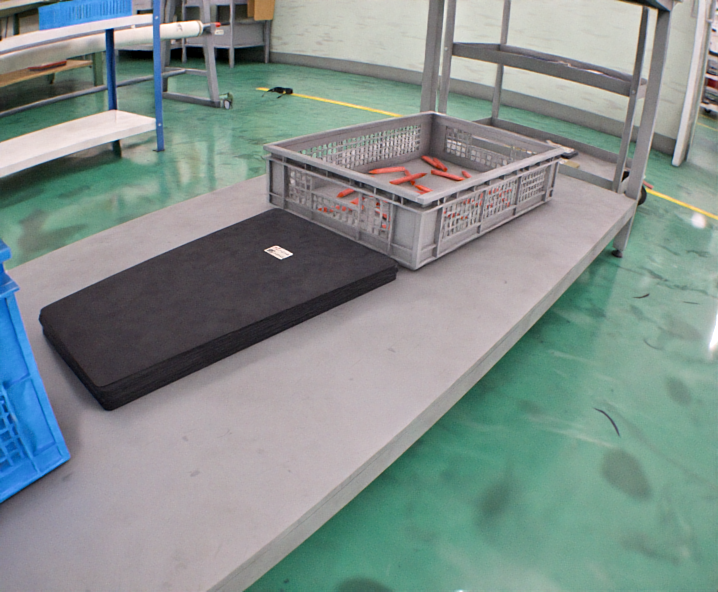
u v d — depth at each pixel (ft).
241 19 15.920
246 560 1.610
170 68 10.386
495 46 6.979
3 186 6.276
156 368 2.218
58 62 11.638
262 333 2.594
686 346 3.921
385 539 2.446
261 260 3.029
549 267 3.442
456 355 2.598
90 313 2.496
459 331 2.769
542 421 3.175
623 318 4.226
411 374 2.463
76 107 10.559
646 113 4.420
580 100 10.654
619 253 5.224
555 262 3.511
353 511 2.580
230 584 1.589
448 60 6.100
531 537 2.458
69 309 2.512
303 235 3.324
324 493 1.872
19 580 1.385
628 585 2.175
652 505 2.593
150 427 2.071
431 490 2.714
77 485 1.772
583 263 3.717
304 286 2.819
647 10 4.350
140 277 2.809
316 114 9.510
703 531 2.403
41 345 2.447
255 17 13.893
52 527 1.595
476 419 3.178
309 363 2.490
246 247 3.154
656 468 2.828
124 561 1.538
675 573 2.199
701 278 5.002
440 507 2.621
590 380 3.523
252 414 2.187
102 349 2.270
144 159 7.071
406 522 2.536
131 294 2.661
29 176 6.581
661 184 7.775
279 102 10.371
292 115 9.383
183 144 7.689
